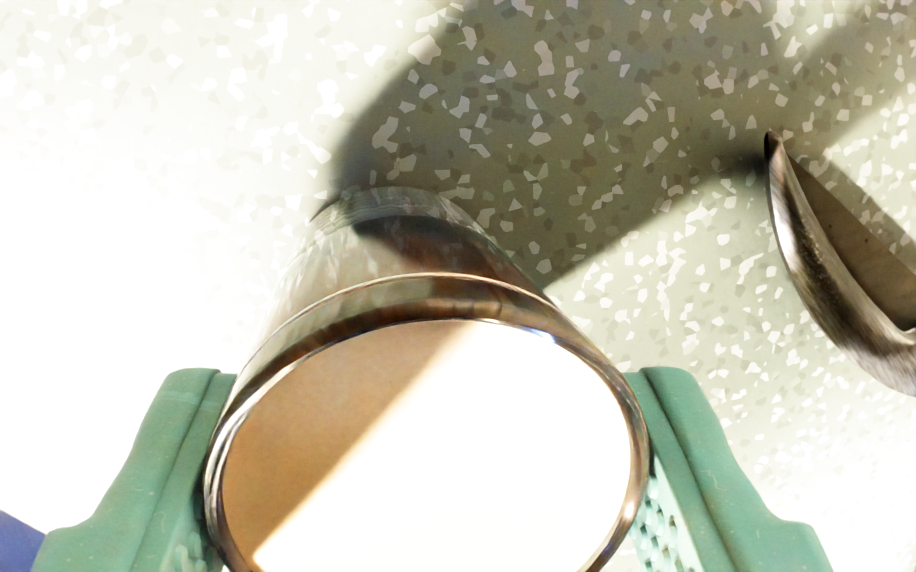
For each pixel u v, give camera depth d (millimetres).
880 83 138
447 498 85
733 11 128
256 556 84
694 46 129
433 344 76
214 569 83
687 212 142
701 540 74
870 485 186
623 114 132
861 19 132
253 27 116
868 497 188
